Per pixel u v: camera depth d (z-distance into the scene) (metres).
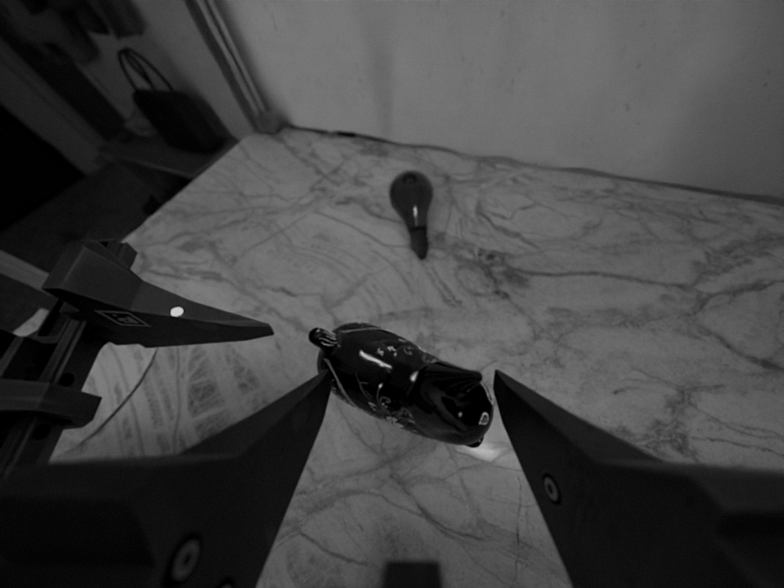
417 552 0.202
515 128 0.391
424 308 0.306
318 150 0.491
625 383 0.247
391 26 0.347
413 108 0.422
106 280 0.116
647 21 0.267
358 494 0.224
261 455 0.075
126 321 0.127
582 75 0.310
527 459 0.093
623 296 0.290
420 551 0.202
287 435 0.088
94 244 0.120
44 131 1.810
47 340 0.117
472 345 0.279
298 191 0.436
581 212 0.355
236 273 0.360
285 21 0.396
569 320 0.282
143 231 0.423
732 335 0.259
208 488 0.059
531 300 0.298
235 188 0.457
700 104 0.295
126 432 0.268
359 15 0.356
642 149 0.348
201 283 0.357
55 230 1.761
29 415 0.103
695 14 0.252
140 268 0.383
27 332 0.344
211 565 0.060
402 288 0.322
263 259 0.368
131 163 1.413
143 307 0.120
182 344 0.151
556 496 0.078
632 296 0.289
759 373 0.240
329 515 0.219
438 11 0.323
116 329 0.134
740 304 0.273
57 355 0.115
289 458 0.089
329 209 0.407
